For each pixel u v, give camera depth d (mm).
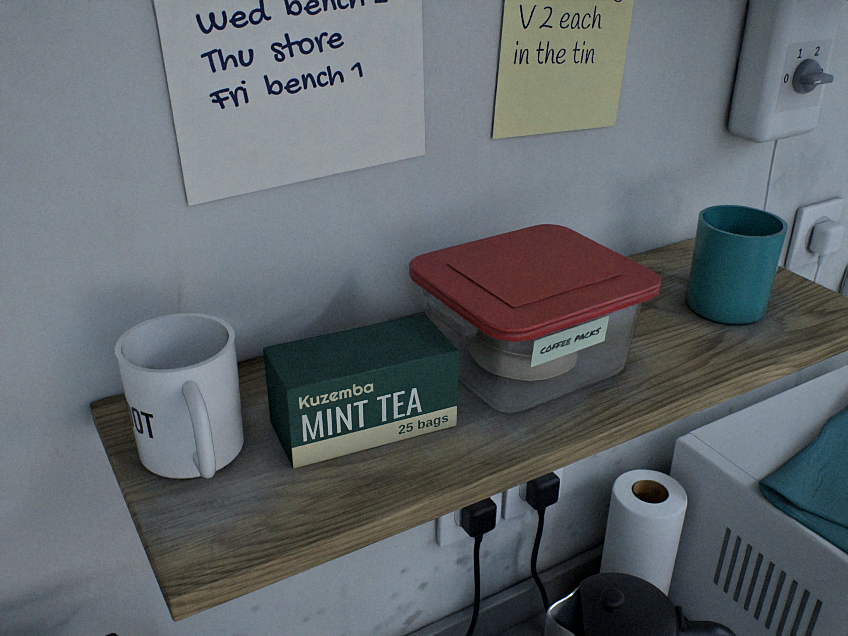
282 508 558
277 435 625
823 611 881
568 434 633
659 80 836
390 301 780
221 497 567
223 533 537
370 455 609
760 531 935
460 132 740
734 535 972
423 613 1009
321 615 916
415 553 953
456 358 611
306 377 575
